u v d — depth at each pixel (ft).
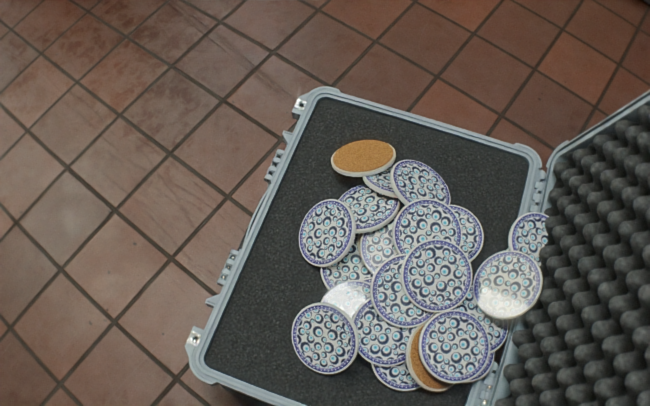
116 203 3.748
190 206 3.719
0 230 3.692
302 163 3.244
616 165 2.520
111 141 3.956
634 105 2.522
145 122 4.010
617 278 2.185
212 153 3.880
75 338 3.361
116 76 4.203
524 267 2.686
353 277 2.894
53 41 4.406
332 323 2.682
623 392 1.894
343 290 2.793
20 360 3.299
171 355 3.310
